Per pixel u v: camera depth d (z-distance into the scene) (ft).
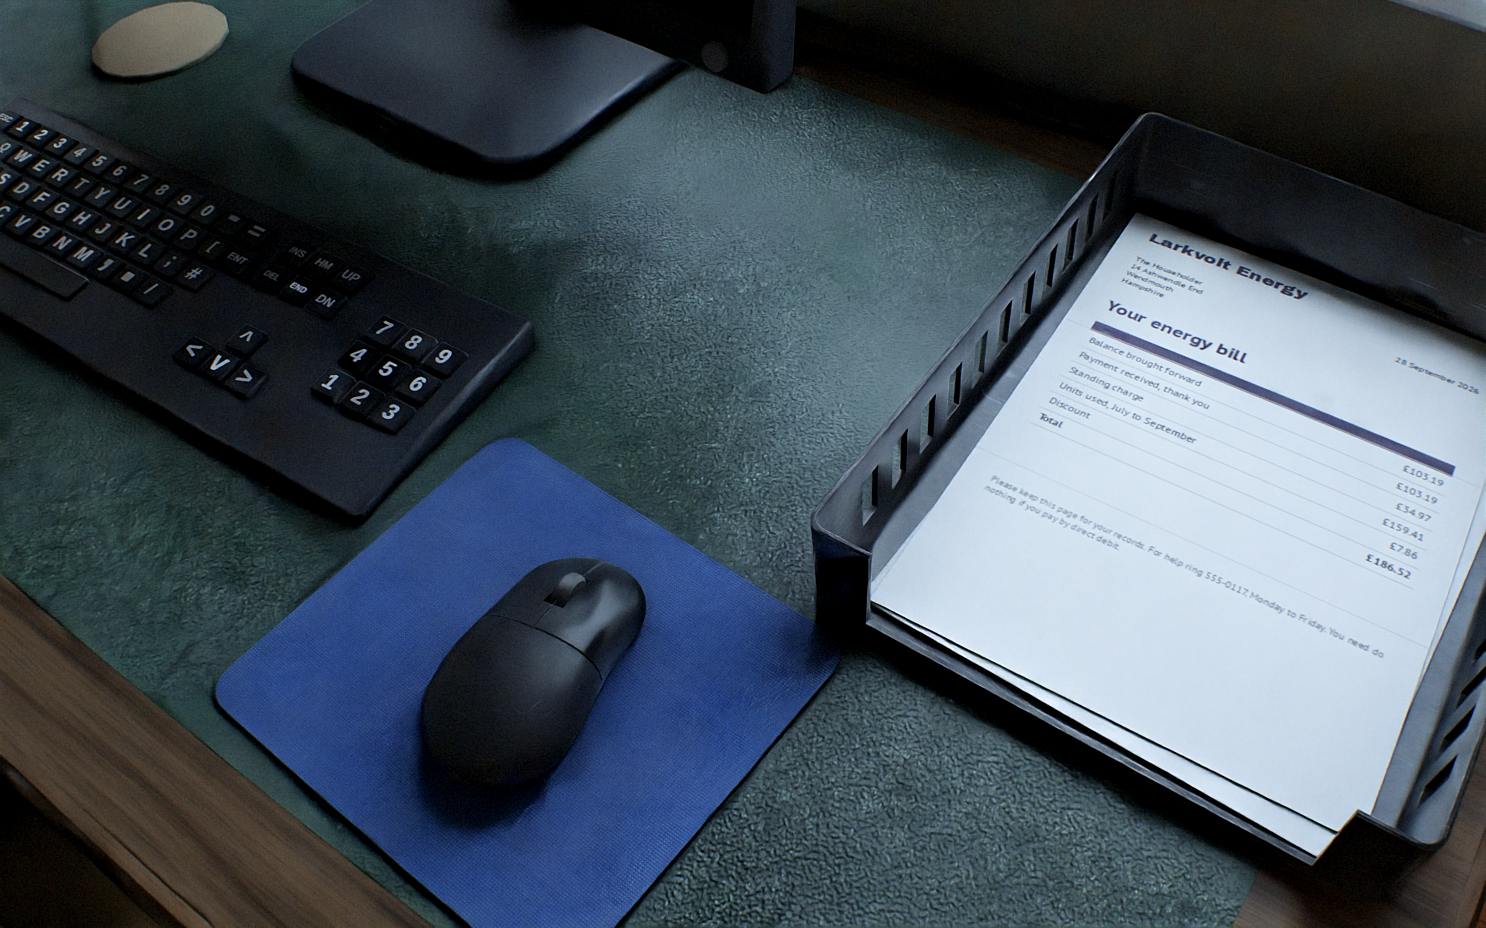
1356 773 1.558
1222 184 2.170
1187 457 1.897
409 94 2.534
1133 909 1.484
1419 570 1.751
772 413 2.009
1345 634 1.689
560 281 2.222
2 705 1.707
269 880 1.540
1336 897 1.482
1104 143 2.419
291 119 2.572
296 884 1.537
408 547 1.849
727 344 2.110
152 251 2.223
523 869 1.531
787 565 1.822
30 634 1.782
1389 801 1.544
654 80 2.570
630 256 2.259
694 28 2.065
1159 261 2.178
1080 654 1.686
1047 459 1.903
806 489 1.910
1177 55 2.395
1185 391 1.982
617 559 1.824
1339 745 1.584
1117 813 1.564
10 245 2.266
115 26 2.825
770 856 1.545
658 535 1.850
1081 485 1.869
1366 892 1.439
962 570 1.779
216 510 1.918
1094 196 2.093
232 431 1.973
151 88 2.674
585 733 1.648
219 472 1.967
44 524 1.910
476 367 2.017
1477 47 2.043
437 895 1.512
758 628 1.743
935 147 2.436
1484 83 2.074
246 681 1.710
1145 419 1.947
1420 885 1.485
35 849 2.589
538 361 2.099
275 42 2.768
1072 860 1.527
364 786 1.607
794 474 1.929
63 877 2.549
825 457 1.948
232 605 1.805
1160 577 1.760
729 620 1.753
